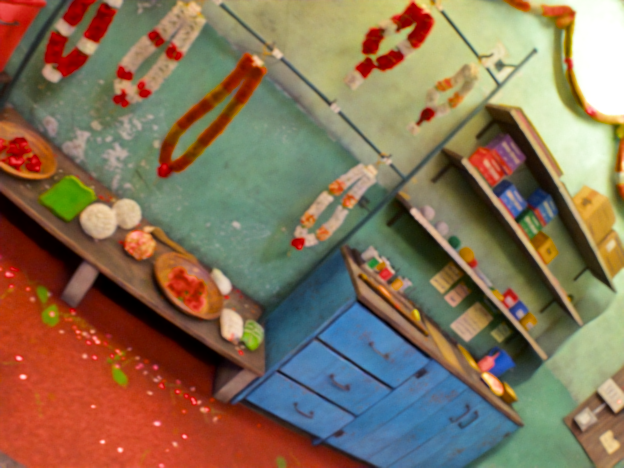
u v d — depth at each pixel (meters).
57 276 1.397
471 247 1.971
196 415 1.444
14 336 1.054
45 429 0.921
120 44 1.413
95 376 1.214
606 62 1.608
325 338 1.515
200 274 1.684
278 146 1.668
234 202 1.752
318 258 1.908
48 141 1.516
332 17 1.463
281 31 1.470
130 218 1.512
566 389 1.929
